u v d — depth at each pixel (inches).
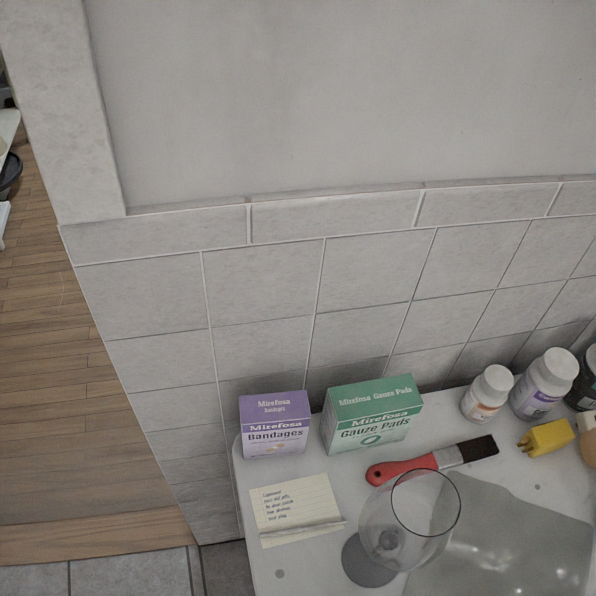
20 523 46.70
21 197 80.65
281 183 15.48
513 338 26.31
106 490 50.08
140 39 11.07
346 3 11.42
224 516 40.47
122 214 14.28
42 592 42.52
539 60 13.64
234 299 18.78
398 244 18.33
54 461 51.60
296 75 12.73
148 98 12.32
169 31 11.08
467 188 16.86
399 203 16.69
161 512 48.91
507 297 22.90
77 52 10.36
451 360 26.64
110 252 15.62
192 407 24.53
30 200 80.20
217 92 12.64
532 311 24.52
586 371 24.73
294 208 15.90
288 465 24.06
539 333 26.65
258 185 15.35
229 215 15.56
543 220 19.03
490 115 14.97
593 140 16.61
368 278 19.50
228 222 15.77
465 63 13.35
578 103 15.16
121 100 12.18
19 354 60.27
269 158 14.65
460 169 16.53
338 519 22.39
